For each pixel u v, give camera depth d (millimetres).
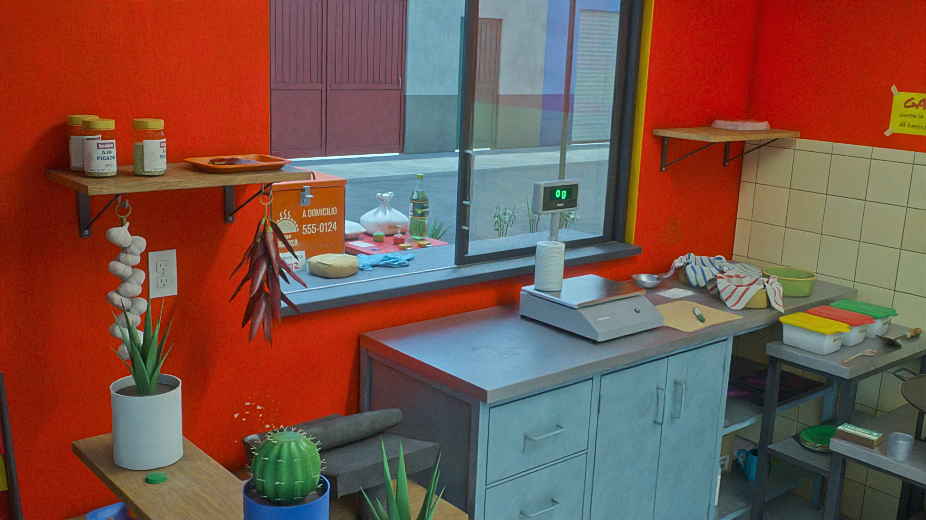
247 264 2468
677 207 3626
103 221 2200
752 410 3310
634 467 2841
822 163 3584
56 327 2178
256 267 2224
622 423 2760
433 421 2542
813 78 3575
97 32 2107
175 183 2019
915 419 3073
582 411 2630
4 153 2032
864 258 3502
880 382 3513
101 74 2131
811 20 3554
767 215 3787
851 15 3436
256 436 2496
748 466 3517
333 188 4336
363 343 2730
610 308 2818
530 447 2516
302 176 2219
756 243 3840
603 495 2771
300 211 4246
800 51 3602
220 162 2194
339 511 2364
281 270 2293
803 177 3650
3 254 2072
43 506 2242
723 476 3567
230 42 2316
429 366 2502
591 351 2662
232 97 2348
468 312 2994
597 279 3048
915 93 3295
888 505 3543
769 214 3780
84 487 2299
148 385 1407
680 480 3021
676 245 3670
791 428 3817
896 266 3415
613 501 2807
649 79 3368
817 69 3559
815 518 3653
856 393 3588
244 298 2482
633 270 3527
